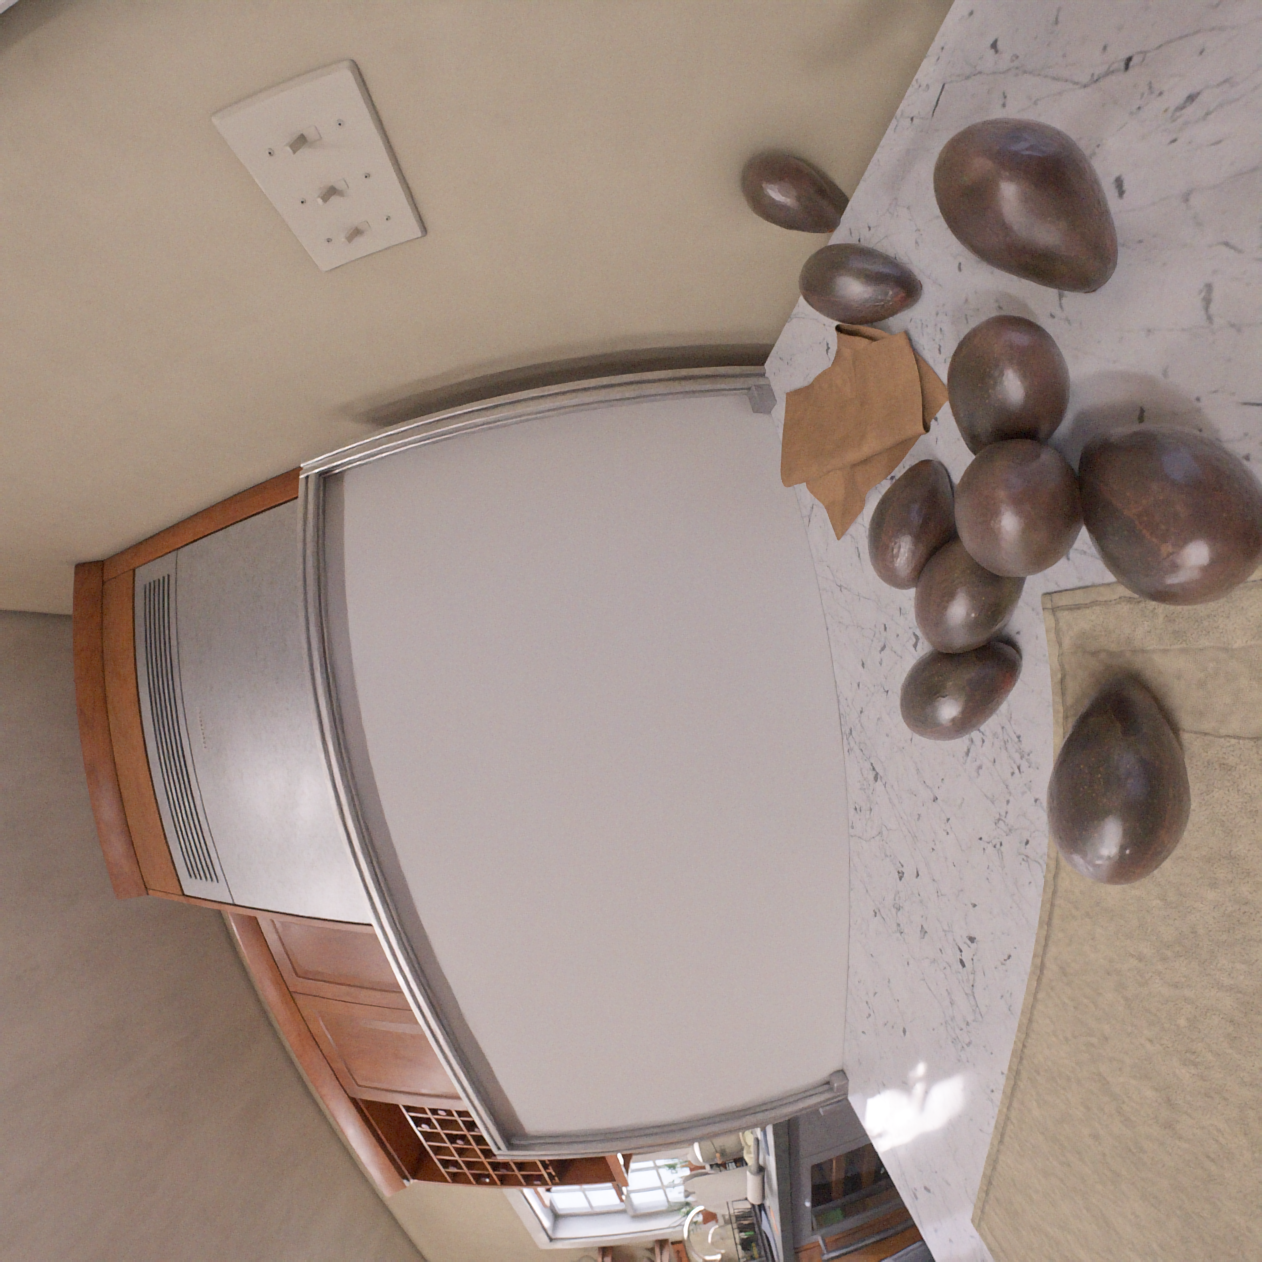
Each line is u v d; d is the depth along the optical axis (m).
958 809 0.261
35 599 0.532
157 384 0.270
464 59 0.126
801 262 0.369
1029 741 0.191
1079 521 0.114
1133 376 0.092
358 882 0.403
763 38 0.128
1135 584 0.087
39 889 0.438
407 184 0.207
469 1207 0.881
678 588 0.484
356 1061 0.709
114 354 0.206
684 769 0.465
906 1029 0.281
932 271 0.183
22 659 0.540
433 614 0.471
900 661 0.344
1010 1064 0.144
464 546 0.480
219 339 0.268
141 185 0.110
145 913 0.709
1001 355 0.120
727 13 0.114
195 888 0.491
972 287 0.160
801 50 0.133
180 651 0.536
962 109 0.102
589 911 0.442
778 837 0.460
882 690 0.379
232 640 0.545
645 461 0.497
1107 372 0.103
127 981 0.553
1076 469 0.137
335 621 0.464
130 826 0.487
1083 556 0.144
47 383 0.182
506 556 0.480
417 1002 0.390
